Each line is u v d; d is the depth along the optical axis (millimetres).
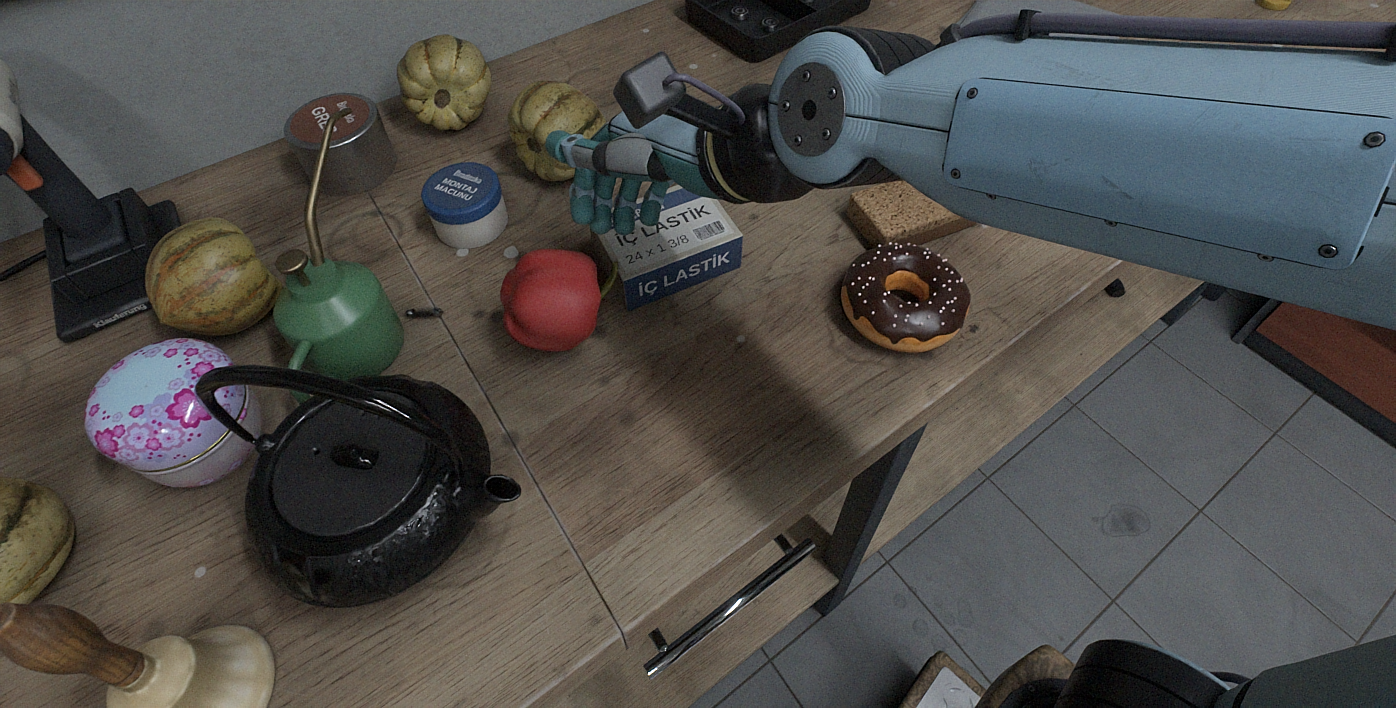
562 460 510
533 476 504
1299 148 194
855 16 893
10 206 650
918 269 574
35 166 535
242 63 690
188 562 467
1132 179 227
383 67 774
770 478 499
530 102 637
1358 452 1469
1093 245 257
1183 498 1412
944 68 279
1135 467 1455
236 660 410
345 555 386
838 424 525
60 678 424
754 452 512
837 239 646
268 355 573
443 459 420
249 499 408
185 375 462
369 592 396
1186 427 1512
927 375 551
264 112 730
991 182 265
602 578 457
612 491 494
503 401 542
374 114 677
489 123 764
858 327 561
